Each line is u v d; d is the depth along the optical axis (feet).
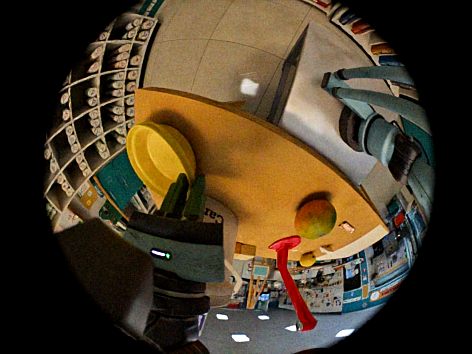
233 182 0.601
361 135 0.502
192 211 0.333
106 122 1.881
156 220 0.248
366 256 6.821
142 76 1.992
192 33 1.251
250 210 0.732
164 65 1.908
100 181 1.841
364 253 7.608
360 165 0.893
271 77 1.985
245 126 0.408
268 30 1.117
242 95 2.411
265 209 0.696
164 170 0.624
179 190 0.401
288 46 1.329
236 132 0.430
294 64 1.256
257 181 0.563
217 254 0.212
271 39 1.297
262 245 1.179
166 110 0.409
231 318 8.916
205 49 1.656
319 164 0.430
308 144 0.971
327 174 0.449
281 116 0.913
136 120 0.460
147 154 0.545
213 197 0.723
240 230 0.975
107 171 2.141
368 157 0.789
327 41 0.279
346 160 0.932
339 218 0.641
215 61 1.893
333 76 0.362
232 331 4.403
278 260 0.988
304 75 0.599
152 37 0.969
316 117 0.794
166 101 0.381
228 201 0.715
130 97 2.038
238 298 17.115
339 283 8.105
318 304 7.730
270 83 2.087
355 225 0.684
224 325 5.939
